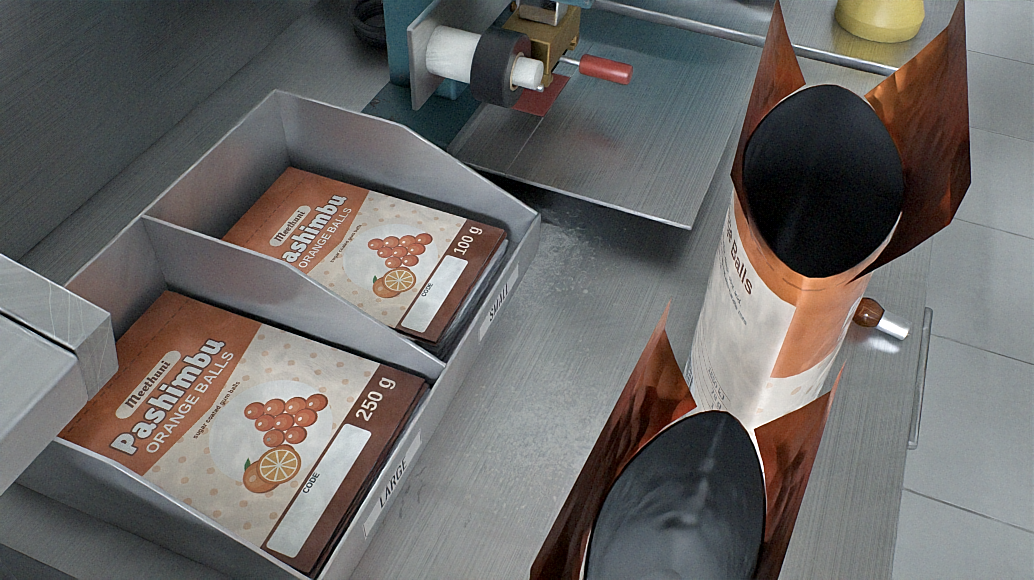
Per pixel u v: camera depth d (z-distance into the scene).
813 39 0.968
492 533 0.550
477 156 0.756
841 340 0.493
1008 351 1.791
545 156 0.759
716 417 0.419
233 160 0.687
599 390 0.629
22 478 0.551
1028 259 1.980
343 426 0.568
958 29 0.448
